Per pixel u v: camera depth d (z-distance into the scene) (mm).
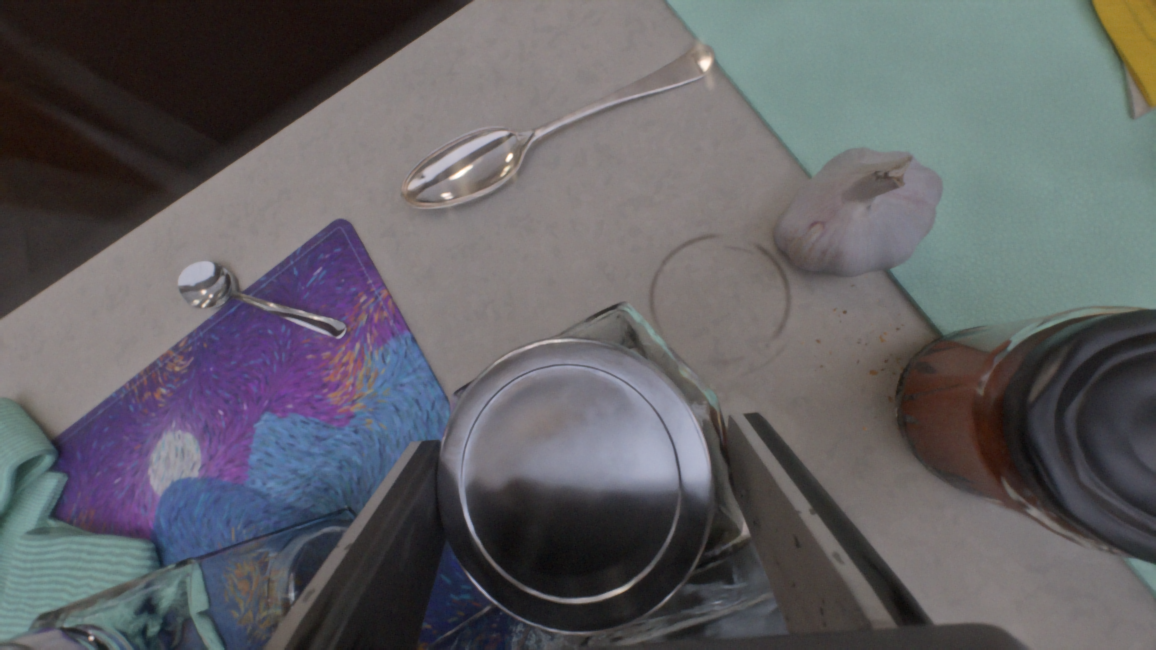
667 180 230
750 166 222
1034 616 166
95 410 287
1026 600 168
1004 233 188
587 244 234
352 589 67
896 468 185
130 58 522
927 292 191
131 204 682
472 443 100
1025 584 169
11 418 287
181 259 298
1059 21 198
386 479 94
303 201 283
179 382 275
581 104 250
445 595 214
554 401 98
